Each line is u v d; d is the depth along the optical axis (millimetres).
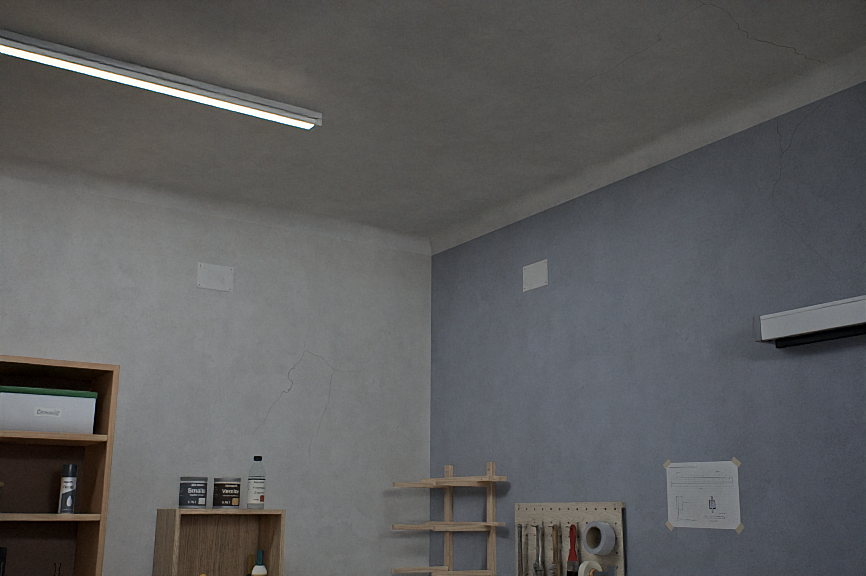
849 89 2782
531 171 3673
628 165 3516
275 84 2937
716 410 3032
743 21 2550
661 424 3221
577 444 3560
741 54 2733
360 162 3587
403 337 4438
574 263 3716
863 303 2553
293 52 2733
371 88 2962
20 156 3542
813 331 2676
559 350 3720
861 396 2618
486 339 4142
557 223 3838
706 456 3041
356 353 4278
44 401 3211
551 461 3671
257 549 3810
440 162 3583
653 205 3394
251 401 3948
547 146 3423
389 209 4140
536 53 2732
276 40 2664
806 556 2693
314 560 3968
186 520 3672
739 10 2494
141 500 3618
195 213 3971
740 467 2925
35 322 3528
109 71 2763
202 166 3636
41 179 3639
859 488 2586
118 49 2720
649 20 2547
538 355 3826
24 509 3365
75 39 2663
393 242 4502
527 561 3676
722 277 3085
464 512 4105
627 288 3448
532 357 3856
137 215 3828
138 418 3672
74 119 3206
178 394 3780
